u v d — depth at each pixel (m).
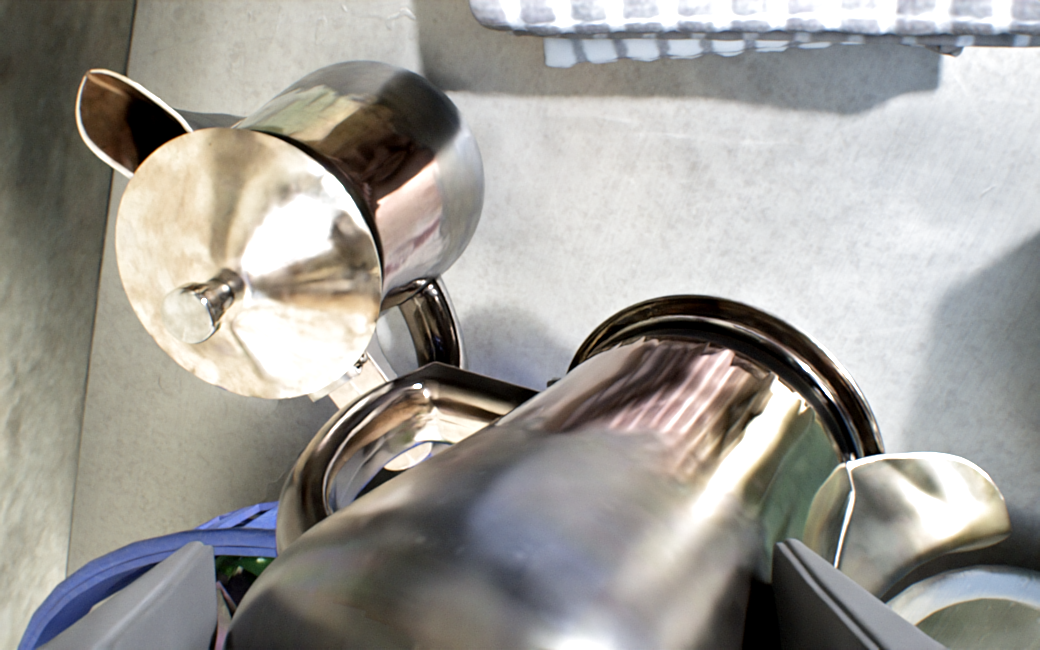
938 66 0.245
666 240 0.279
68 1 0.288
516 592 0.088
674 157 0.270
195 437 0.347
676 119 0.265
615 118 0.269
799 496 0.126
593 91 0.267
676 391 0.132
